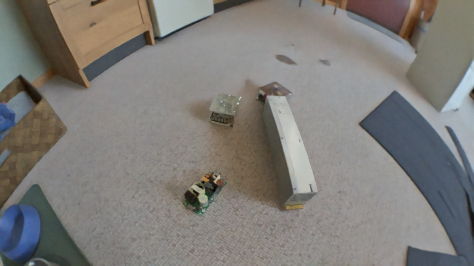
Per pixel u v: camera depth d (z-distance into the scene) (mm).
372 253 291
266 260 332
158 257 355
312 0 1864
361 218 341
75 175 488
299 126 508
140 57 854
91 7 537
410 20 1027
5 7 448
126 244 374
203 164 468
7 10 470
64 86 821
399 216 317
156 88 670
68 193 457
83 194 451
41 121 486
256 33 927
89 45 637
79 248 366
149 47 919
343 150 448
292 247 338
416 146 407
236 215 390
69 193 456
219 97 576
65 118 651
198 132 527
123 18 685
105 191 451
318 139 477
